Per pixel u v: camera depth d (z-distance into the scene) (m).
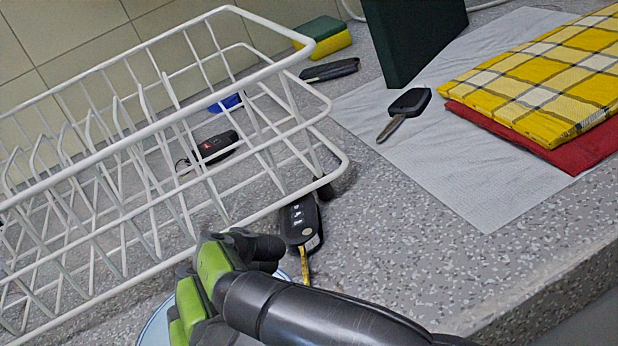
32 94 0.696
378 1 0.484
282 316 0.141
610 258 0.280
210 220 0.451
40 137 0.521
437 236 0.331
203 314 0.169
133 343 0.349
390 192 0.390
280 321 0.141
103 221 0.527
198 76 0.770
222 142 0.545
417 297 0.294
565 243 0.286
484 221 0.325
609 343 0.367
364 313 0.137
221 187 0.495
